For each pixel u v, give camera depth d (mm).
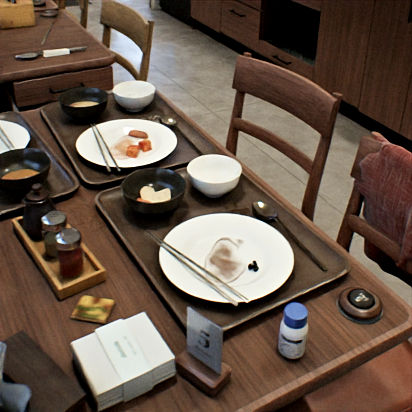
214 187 1097
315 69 3239
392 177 1228
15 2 2165
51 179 1181
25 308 866
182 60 3866
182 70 3702
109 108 1492
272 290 886
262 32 3660
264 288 892
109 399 714
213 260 966
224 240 1015
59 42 1949
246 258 974
